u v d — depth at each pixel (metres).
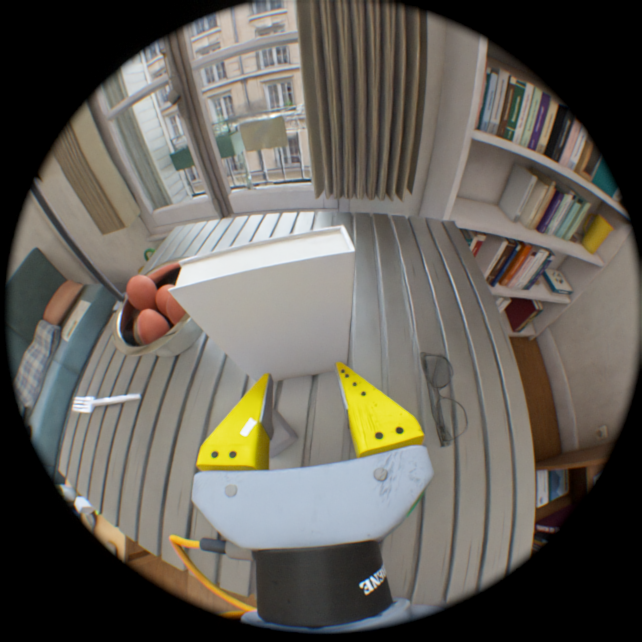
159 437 0.242
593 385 0.534
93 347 0.904
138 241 1.037
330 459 0.231
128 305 0.315
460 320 0.332
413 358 0.302
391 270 0.407
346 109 0.402
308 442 0.255
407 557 0.145
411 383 0.280
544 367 0.926
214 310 0.151
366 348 0.317
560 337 0.835
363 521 0.054
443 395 0.265
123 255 1.143
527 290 0.766
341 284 0.156
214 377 0.300
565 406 0.694
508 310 1.063
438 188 0.565
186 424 0.257
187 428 0.253
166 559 0.128
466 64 0.227
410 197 0.747
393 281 0.390
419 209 0.782
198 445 0.240
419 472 0.068
